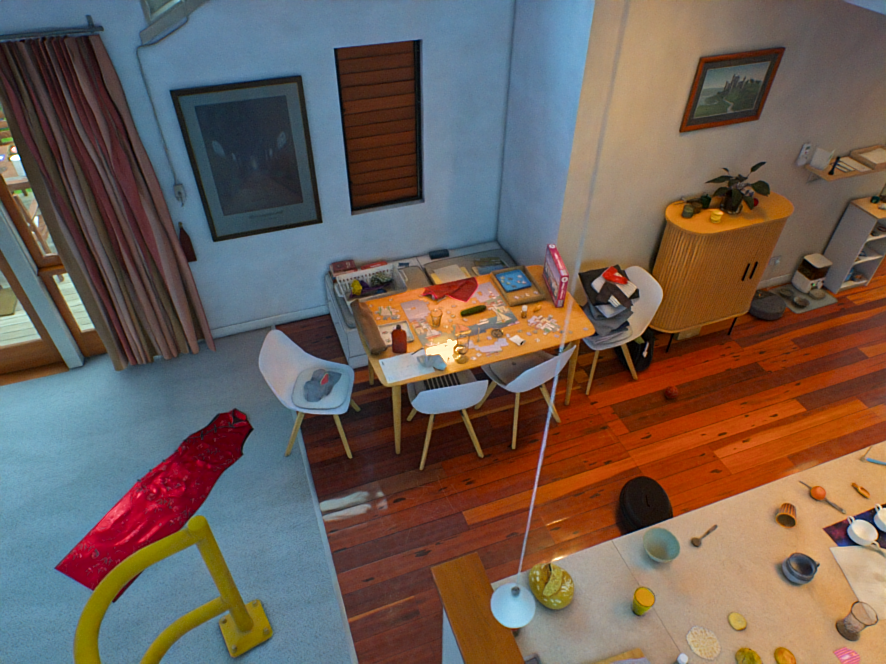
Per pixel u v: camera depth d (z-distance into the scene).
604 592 2.581
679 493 3.992
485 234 5.340
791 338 5.117
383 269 4.774
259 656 3.222
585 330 4.033
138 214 3.994
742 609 2.536
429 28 4.057
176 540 2.577
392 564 3.607
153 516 3.813
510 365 4.172
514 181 4.797
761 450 4.257
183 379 4.681
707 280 4.509
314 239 4.773
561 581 2.498
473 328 4.033
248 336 5.047
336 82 4.069
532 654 2.393
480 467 4.121
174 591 3.472
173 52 3.627
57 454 4.154
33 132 3.554
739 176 4.332
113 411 4.439
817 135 4.597
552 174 4.197
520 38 4.188
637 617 2.506
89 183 3.809
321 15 3.779
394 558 3.635
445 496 3.952
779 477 4.094
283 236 4.661
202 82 3.785
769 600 2.565
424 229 5.079
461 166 4.818
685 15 3.565
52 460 4.117
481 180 4.967
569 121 3.838
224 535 3.730
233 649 3.197
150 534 3.717
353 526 3.786
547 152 4.193
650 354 4.693
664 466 4.147
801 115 4.406
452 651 2.693
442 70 4.270
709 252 4.305
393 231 4.984
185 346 4.800
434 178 4.801
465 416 4.028
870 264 5.574
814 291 5.562
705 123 4.117
